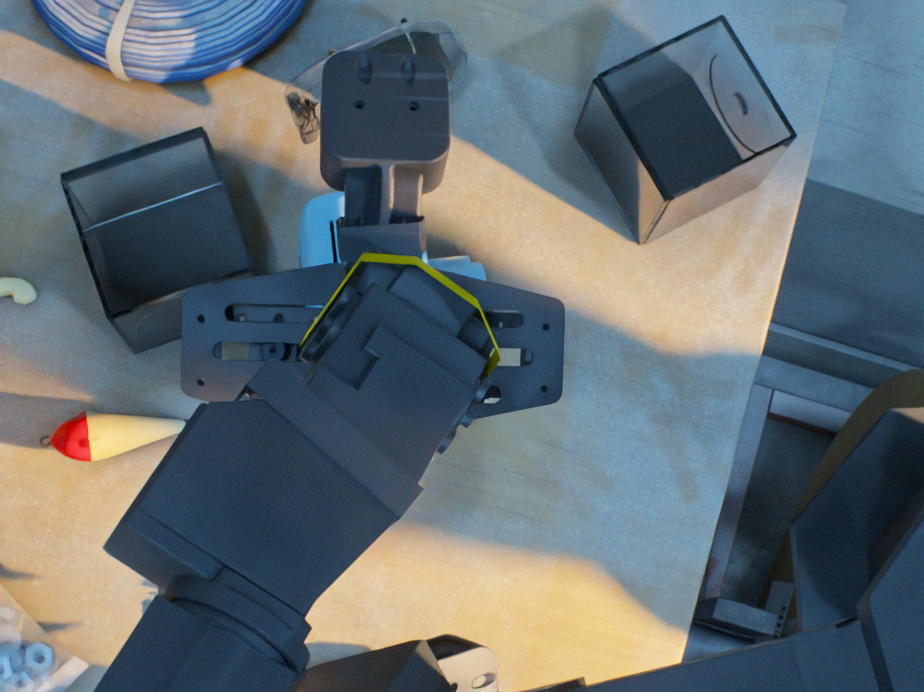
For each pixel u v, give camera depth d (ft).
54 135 2.538
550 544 2.460
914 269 4.046
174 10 2.443
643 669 2.431
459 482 2.470
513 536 2.458
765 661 1.275
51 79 2.556
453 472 2.472
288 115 2.568
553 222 2.561
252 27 2.460
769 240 2.579
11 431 2.441
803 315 4.726
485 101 2.594
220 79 2.573
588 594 2.448
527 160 2.579
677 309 2.546
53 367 2.464
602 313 2.537
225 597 1.268
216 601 1.266
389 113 1.688
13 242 2.499
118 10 2.436
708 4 2.654
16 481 2.427
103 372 2.468
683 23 2.644
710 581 4.943
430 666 1.469
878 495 2.475
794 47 2.649
